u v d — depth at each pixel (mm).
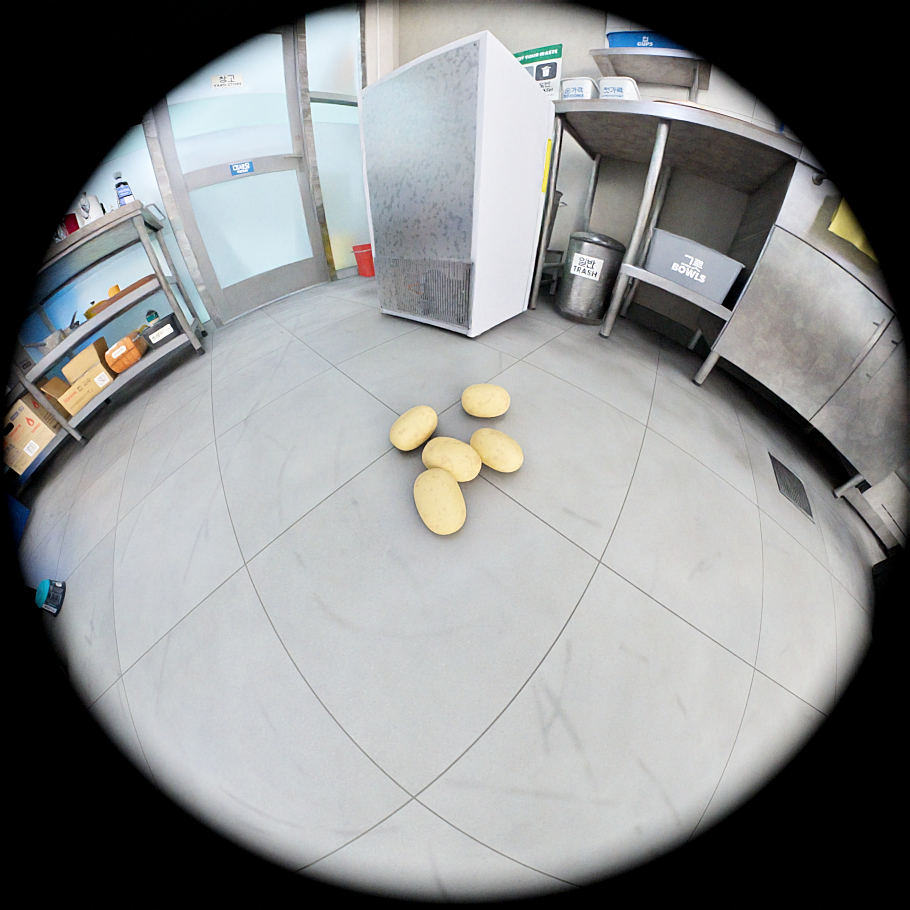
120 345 440
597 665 202
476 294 609
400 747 143
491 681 201
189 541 267
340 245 1607
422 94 229
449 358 647
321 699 169
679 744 102
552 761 128
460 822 79
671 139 274
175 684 114
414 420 389
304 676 184
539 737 151
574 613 251
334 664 201
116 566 182
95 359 388
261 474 377
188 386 617
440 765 131
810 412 323
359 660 209
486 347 700
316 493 360
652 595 252
